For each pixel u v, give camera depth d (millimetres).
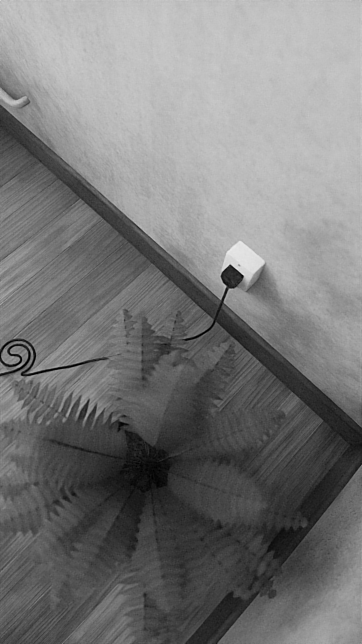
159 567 489
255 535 901
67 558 507
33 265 1104
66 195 1181
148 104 624
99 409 984
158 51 521
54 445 505
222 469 550
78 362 1020
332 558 658
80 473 556
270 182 546
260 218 622
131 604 550
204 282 975
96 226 1149
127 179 883
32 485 562
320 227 536
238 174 585
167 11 460
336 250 544
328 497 842
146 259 1119
